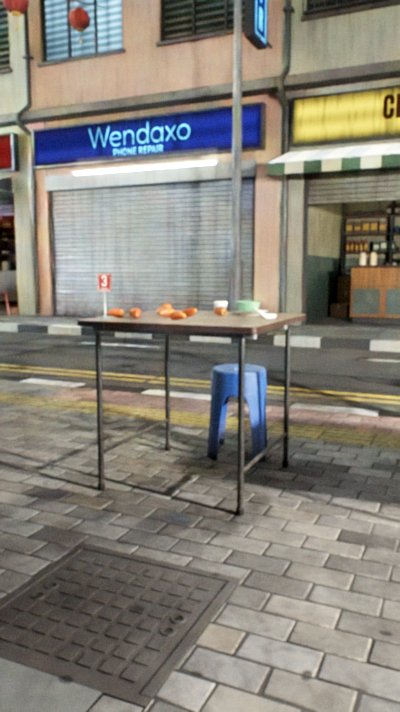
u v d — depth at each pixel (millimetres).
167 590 1783
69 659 1461
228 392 2950
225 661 1456
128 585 1811
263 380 3006
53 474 2793
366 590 1780
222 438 3278
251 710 1294
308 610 1674
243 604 1705
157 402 4337
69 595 1756
